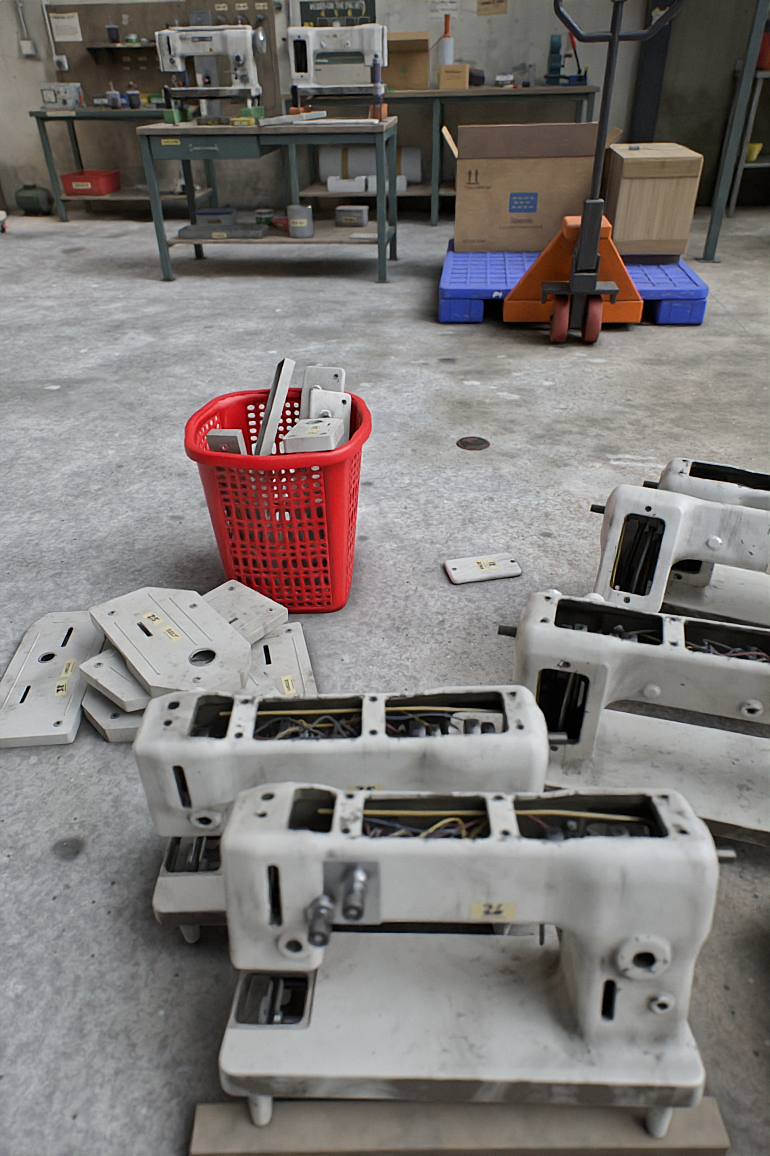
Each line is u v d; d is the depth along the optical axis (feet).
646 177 10.729
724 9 16.476
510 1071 2.445
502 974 2.793
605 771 3.609
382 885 2.373
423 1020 2.620
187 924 3.111
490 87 16.670
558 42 16.270
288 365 5.068
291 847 2.324
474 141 11.547
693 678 3.182
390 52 15.927
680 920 2.318
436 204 17.017
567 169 11.700
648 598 4.158
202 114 17.801
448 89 16.164
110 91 17.138
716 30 16.681
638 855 2.284
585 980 2.455
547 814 2.546
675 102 17.458
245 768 2.818
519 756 2.746
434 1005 2.674
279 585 5.107
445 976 2.787
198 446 4.863
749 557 4.037
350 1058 2.493
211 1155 2.538
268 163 19.109
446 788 2.821
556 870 2.328
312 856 2.325
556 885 2.345
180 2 17.305
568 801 2.553
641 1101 2.431
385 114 12.890
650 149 11.362
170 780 2.820
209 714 3.031
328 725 2.971
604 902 2.308
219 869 3.227
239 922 2.441
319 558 4.882
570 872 2.316
